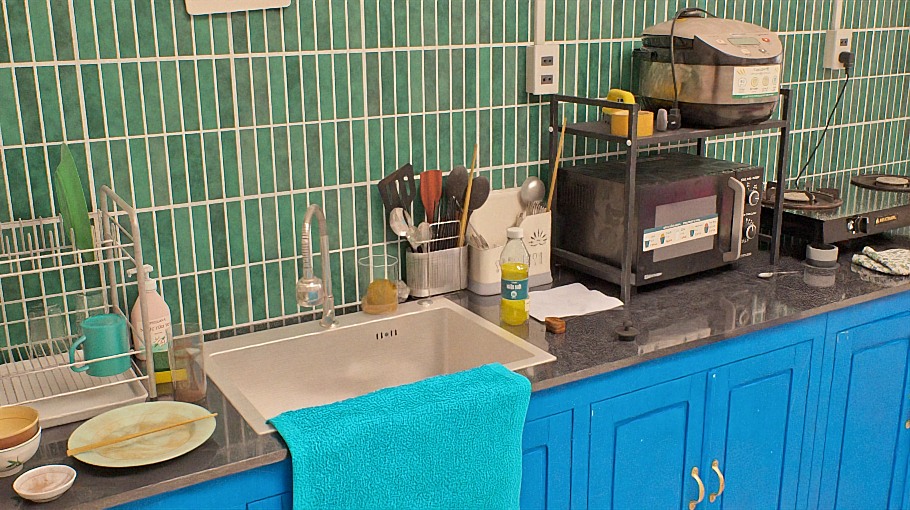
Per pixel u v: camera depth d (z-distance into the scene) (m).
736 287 2.260
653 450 1.961
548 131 2.344
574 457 1.839
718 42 2.130
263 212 1.995
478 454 1.669
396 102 2.103
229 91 1.897
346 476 1.528
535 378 1.733
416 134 2.147
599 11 2.341
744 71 2.113
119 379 1.741
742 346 2.031
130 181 1.835
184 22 1.819
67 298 1.823
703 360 1.974
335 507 1.530
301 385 1.981
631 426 1.908
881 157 3.091
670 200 2.156
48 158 1.747
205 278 1.961
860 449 2.361
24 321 1.791
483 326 2.002
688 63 2.161
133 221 1.542
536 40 2.247
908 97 3.094
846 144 2.980
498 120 2.257
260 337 1.950
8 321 1.776
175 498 1.411
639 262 2.143
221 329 2.008
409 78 2.106
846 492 2.377
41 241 1.774
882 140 3.074
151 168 1.850
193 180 1.900
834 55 2.787
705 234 2.253
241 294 2.012
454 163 2.220
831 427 2.281
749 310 2.095
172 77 1.831
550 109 2.271
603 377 1.830
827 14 2.789
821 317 2.157
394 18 2.052
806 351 2.158
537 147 2.338
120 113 1.795
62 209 1.668
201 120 1.881
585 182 2.248
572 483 1.853
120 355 1.581
